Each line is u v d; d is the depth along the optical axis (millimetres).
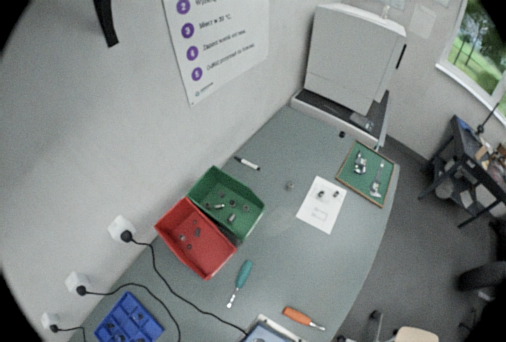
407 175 1742
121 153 405
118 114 352
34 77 146
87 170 332
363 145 890
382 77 784
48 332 203
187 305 506
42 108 186
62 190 281
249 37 573
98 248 429
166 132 508
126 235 452
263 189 771
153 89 402
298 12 719
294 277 567
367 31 670
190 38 402
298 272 576
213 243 640
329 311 483
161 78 404
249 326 470
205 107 595
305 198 742
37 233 225
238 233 663
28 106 156
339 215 692
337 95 1048
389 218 1478
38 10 86
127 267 586
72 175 297
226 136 788
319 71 1013
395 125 1831
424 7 798
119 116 356
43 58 146
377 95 873
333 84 1014
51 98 196
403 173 1761
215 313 495
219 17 429
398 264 1212
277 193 759
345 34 755
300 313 473
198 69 483
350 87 954
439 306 849
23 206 185
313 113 1098
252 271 585
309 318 462
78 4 147
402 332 536
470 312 620
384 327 904
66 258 318
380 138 986
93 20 193
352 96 984
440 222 1363
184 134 576
